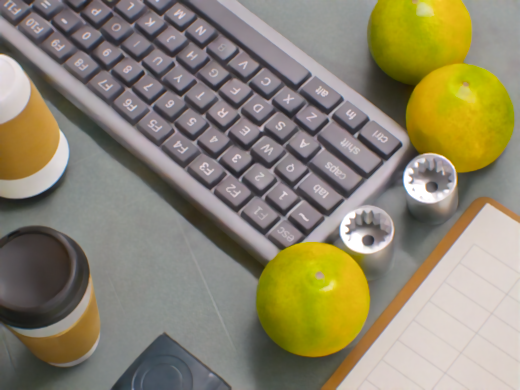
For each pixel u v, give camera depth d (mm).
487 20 1086
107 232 1039
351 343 984
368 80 1073
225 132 1045
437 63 1021
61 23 1093
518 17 1085
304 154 1026
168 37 1081
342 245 984
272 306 938
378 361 972
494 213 1011
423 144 996
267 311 942
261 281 953
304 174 1022
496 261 995
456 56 1025
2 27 1102
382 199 1029
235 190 1015
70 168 1065
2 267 915
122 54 1078
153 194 1049
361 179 1014
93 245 1036
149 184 1053
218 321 1000
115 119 1057
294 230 998
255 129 1038
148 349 967
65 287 904
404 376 965
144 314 1008
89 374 992
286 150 1035
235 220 1011
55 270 912
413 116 997
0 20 1106
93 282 1023
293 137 1040
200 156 1030
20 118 983
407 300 990
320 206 1007
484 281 989
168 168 1034
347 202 1012
